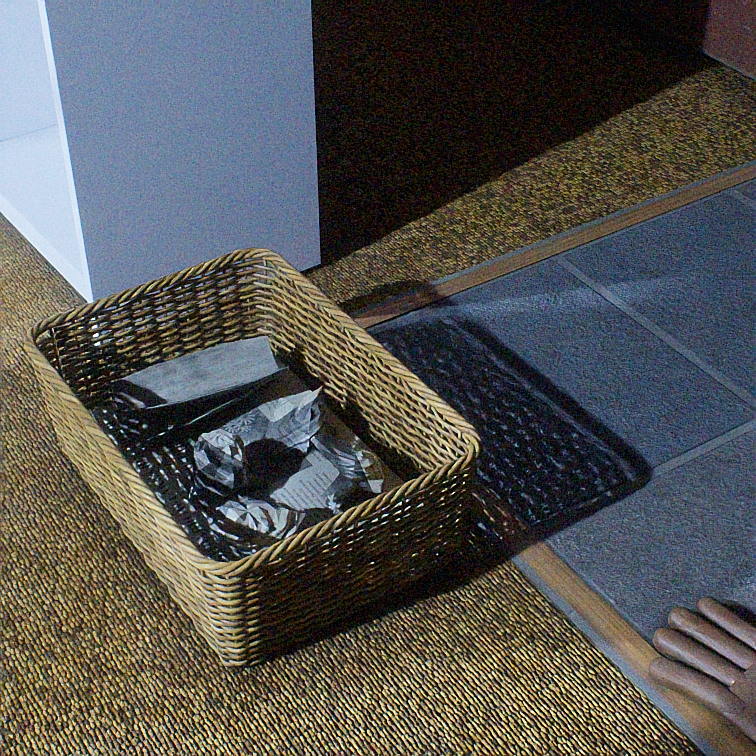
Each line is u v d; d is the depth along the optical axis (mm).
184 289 1356
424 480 1113
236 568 1038
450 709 1102
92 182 1348
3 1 1557
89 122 1311
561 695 1113
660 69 2005
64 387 1206
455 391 1413
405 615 1180
